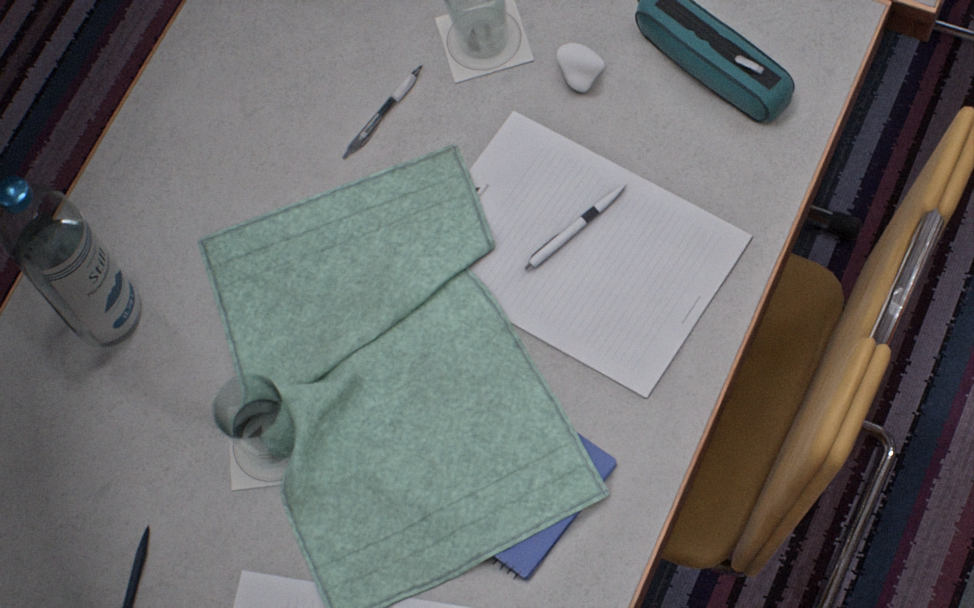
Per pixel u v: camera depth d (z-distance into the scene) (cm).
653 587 243.5
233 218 182.7
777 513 166.9
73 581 167.6
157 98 188.4
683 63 186.7
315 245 181.2
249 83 189.0
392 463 170.8
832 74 189.2
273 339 177.1
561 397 175.0
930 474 249.7
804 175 184.5
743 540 183.7
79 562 168.3
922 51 276.4
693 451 172.9
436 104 187.8
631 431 173.7
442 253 179.6
